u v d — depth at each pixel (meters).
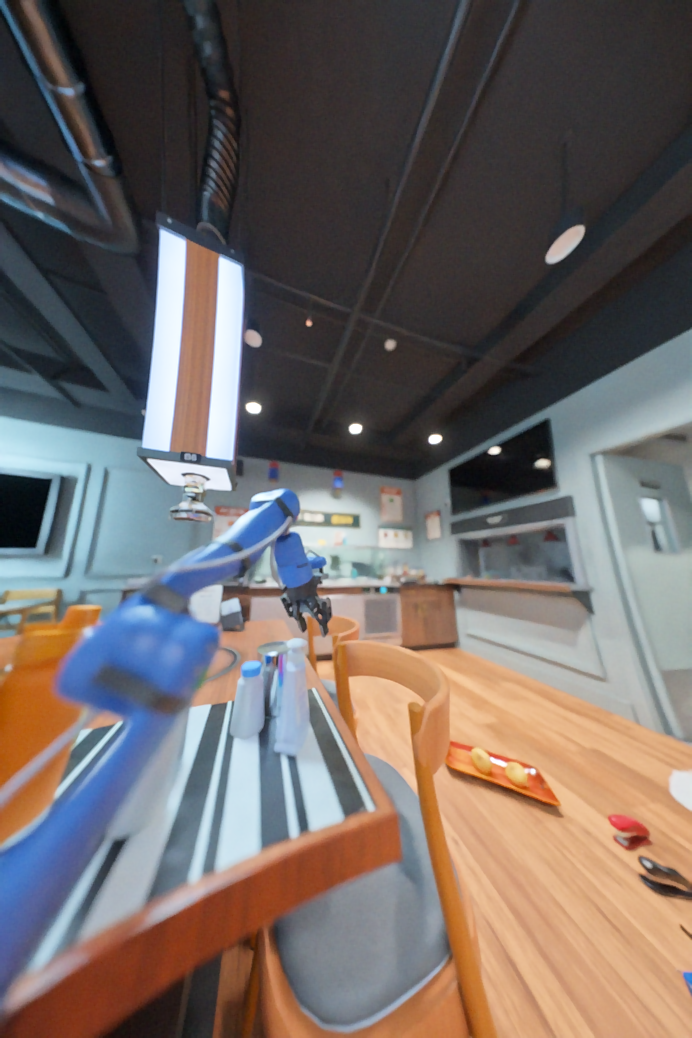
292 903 0.275
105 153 1.103
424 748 0.460
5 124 1.512
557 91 1.370
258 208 1.622
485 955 0.798
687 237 1.902
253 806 0.326
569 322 2.318
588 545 2.145
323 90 1.318
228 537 0.363
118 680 0.205
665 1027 0.771
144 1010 0.536
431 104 1.169
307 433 3.458
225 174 1.035
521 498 2.658
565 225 1.350
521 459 2.607
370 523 4.023
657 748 1.691
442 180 1.535
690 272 1.898
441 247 1.781
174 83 1.335
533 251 1.841
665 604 2.031
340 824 0.306
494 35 1.255
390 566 3.775
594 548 2.103
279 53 1.262
